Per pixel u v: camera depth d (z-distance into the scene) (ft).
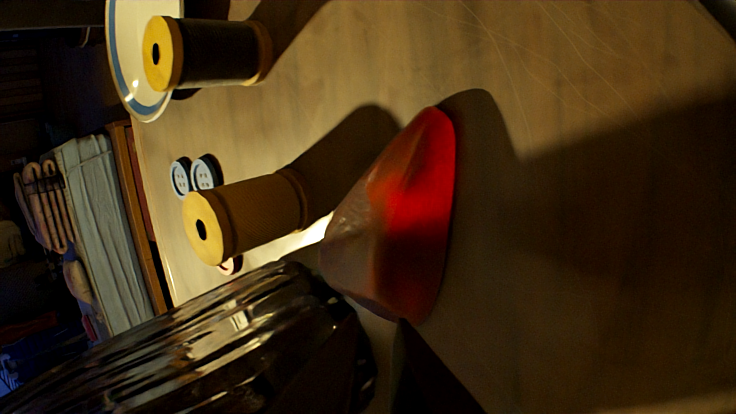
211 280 0.741
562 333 0.339
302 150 0.483
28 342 10.038
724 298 0.244
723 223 0.235
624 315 0.300
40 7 1.732
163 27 0.368
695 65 0.222
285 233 0.480
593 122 0.279
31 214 5.837
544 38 0.284
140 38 0.660
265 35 0.461
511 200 0.340
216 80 0.439
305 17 0.424
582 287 0.318
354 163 0.438
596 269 0.307
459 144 0.356
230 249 0.408
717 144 0.226
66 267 6.102
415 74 0.363
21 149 12.541
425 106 0.366
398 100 0.382
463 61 0.331
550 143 0.305
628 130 0.265
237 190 0.428
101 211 5.875
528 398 0.379
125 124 5.852
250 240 0.431
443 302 0.415
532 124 0.310
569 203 0.308
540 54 0.289
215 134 0.596
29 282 12.778
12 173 11.462
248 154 0.555
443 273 0.405
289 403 0.171
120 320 6.190
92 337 7.375
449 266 0.398
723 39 0.205
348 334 0.243
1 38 5.617
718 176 0.231
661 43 0.232
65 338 11.075
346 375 0.200
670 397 0.286
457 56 0.333
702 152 0.235
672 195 0.255
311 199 0.491
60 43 10.110
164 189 0.773
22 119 12.432
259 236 0.440
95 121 8.989
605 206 0.290
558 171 0.307
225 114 0.566
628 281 0.292
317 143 0.465
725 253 0.238
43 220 5.524
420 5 0.339
